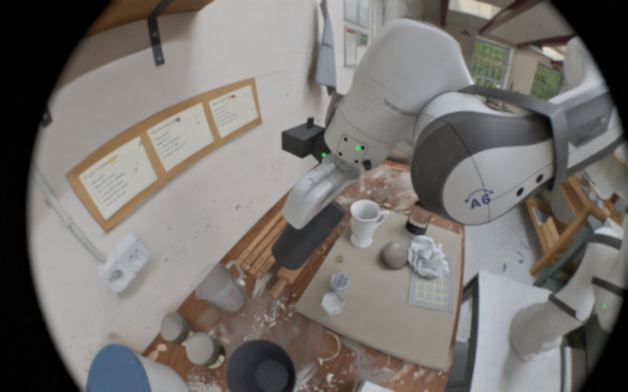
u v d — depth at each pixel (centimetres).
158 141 30.5
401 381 34.0
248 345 34.2
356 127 19.6
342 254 57.2
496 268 135.2
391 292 48.0
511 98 9.4
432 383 32.4
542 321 27.6
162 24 19.2
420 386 32.4
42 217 10.3
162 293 40.5
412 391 31.9
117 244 27.3
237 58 39.9
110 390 13.7
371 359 38.6
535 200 161.1
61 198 14.0
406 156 100.1
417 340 38.4
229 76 40.7
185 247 46.0
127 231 29.4
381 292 48.2
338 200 73.7
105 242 24.5
